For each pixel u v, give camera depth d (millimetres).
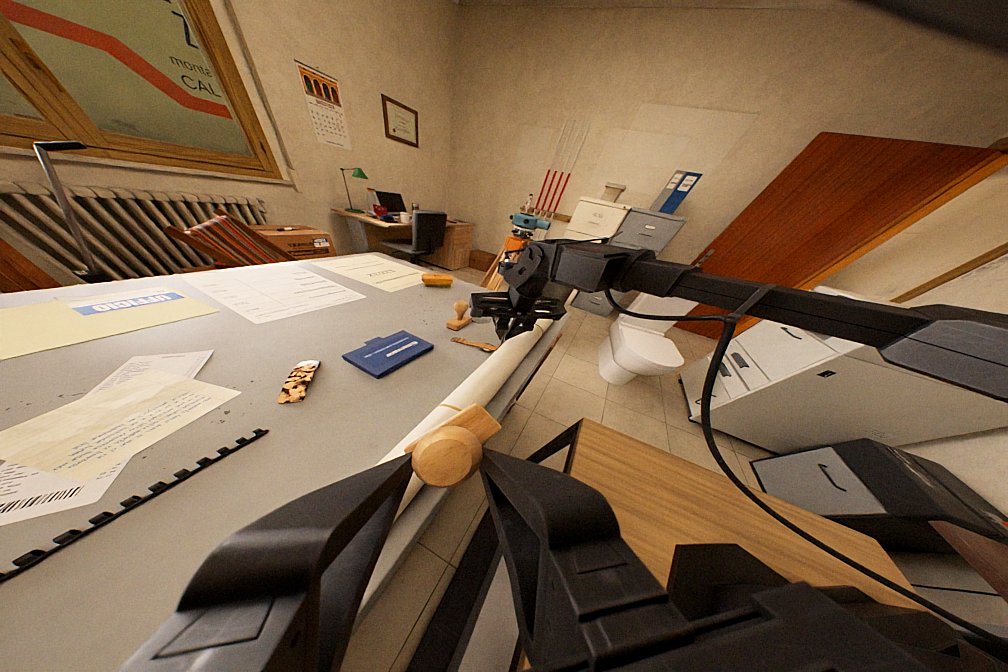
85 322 323
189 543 172
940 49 1333
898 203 1632
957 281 1201
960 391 817
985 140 1441
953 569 784
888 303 1008
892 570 301
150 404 248
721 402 1271
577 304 2734
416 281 670
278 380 304
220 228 969
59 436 210
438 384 351
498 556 619
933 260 2938
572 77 1991
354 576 62
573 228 2227
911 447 1013
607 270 171
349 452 246
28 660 126
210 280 473
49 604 141
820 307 113
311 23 1420
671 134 1962
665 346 1453
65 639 133
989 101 1366
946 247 2900
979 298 1098
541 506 55
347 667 541
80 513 174
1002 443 839
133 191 1190
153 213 1292
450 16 2003
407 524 205
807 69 1535
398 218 2195
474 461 94
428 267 3025
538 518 55
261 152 1543
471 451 95
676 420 1458
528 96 2182
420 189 2736
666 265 160
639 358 1300
